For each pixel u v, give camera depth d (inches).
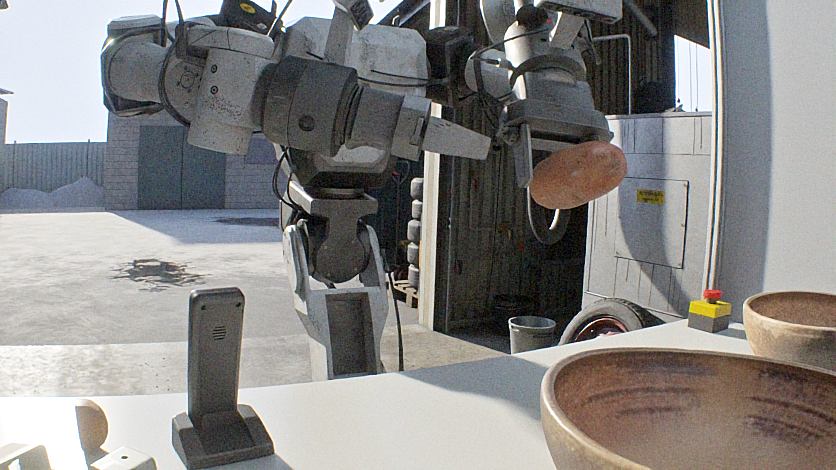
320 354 39.38
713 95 44.54
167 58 20.21
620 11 20.79
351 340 41.26
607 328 98.53
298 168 38.09
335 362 40.53
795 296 34.45
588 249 111.39
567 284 181.56
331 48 20.20
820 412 17.84
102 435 18.19
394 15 192.59
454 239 158.46
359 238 41.49
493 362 34.26
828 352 23.50
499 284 167.79
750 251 43.00
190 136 20.06
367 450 22.00
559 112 22.14
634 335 40.60
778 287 40.40
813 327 24.18
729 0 42.84
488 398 28.34
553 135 23.27
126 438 20.04
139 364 110.63
